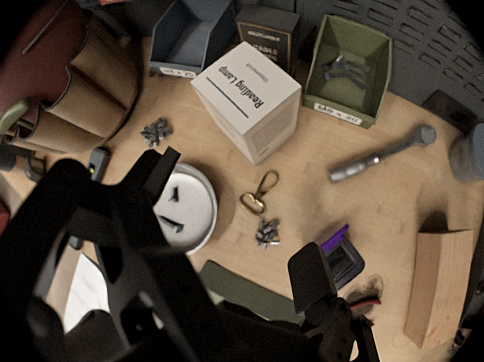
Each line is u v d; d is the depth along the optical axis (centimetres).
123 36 51.9
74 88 26.0
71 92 25.8
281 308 36.1
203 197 41.0
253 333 5.6
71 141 33.5
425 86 32.7
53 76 23.9
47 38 19.0
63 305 142.9
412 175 37.9
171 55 38.9
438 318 25.0
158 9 38.7
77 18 23.3
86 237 6.0
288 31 28.0
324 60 34.9
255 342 5.4
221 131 43.8
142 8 38.8
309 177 40.5
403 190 37.8
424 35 22.6
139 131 46.3
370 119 29.0
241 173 42.1
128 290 5.1
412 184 37.6
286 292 38.0
